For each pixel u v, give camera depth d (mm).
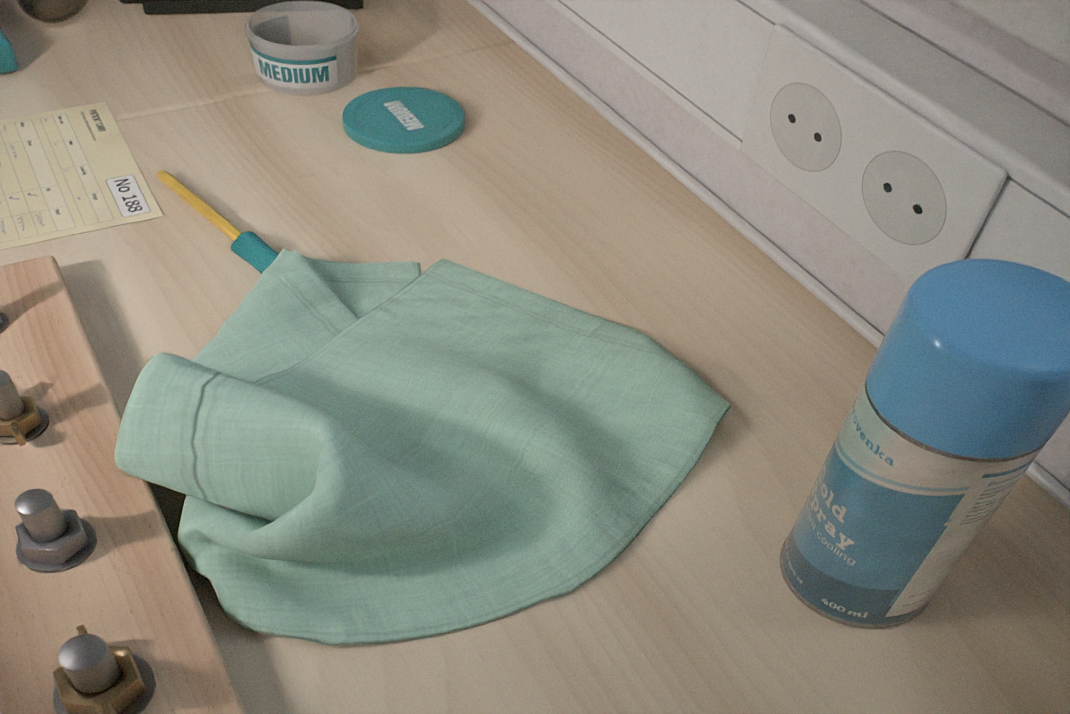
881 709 466
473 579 500
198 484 489
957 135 473
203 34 845
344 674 466
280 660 470
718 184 714
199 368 507
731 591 505
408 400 559
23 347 564
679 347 620
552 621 490
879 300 623
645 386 581
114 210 683
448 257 667
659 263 673
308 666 468
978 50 501
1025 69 484
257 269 641
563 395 583
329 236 676
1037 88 482
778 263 675
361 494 466
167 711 427
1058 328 370
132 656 429
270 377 556
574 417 566
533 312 632
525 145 757
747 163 679
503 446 539
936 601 507
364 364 576
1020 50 483
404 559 499
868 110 505
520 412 548
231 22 860
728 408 570
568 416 563
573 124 779
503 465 538
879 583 464
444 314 625
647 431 567
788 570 506
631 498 533
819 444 573
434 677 467
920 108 485
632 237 690
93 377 552
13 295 592
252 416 484
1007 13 419
